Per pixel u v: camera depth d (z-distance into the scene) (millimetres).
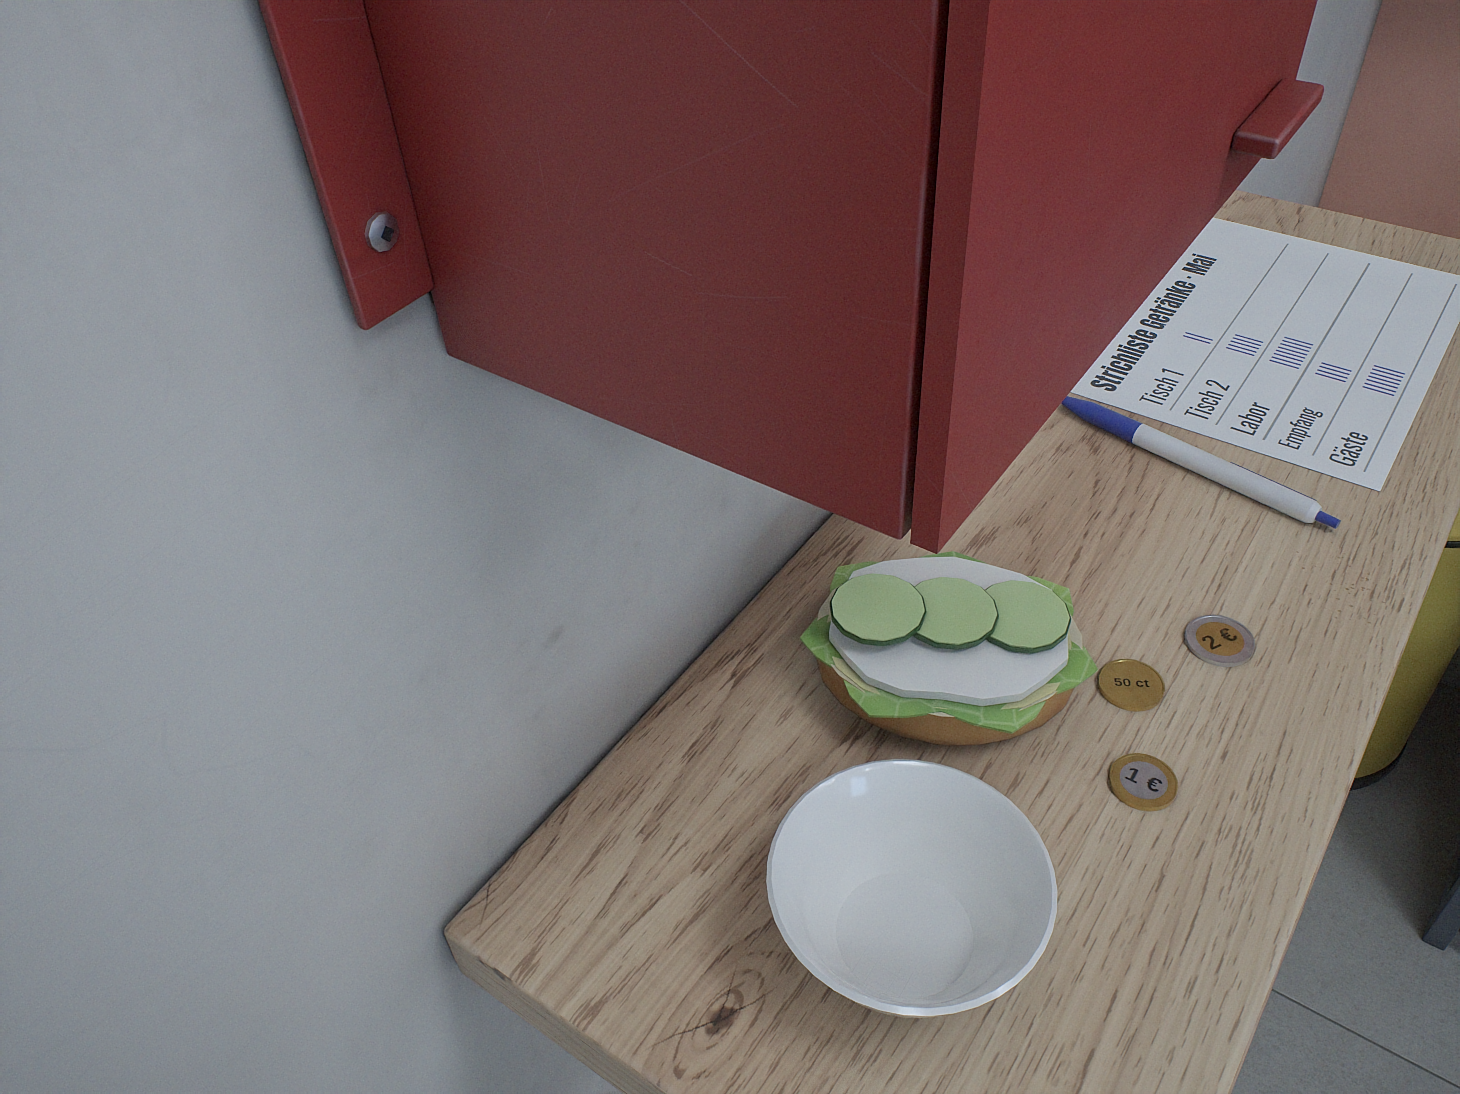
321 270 257
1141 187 254
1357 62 1270
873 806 380
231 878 303
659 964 374
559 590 378
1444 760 1597
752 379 232
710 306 227
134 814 269
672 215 219
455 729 359
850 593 436
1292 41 324
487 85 228
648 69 202
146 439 237
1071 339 252
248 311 245
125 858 272
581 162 225
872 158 186
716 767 429
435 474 310
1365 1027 1338
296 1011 346
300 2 223
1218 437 553
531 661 380
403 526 308
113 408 228
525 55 217
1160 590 483
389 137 251
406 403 292
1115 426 553
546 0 206
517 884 398
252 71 227
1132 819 404
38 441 218
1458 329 608
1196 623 466
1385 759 1543
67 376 218
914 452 222
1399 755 1576
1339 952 1405
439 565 325
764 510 480
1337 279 649
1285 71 330
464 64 228
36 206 203
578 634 397
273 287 248
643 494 399
